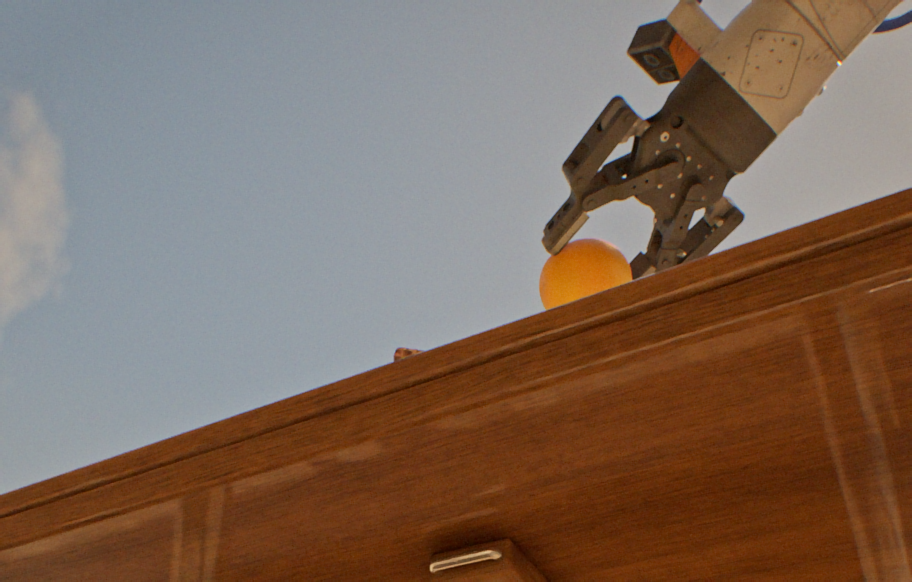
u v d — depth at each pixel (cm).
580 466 46.3
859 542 55.5
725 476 47.5
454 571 54.3
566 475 47.1
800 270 35.7
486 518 51.5
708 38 59.4
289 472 46.2
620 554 56.4
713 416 42.2
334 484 47.5
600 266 62.8
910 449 45.4
